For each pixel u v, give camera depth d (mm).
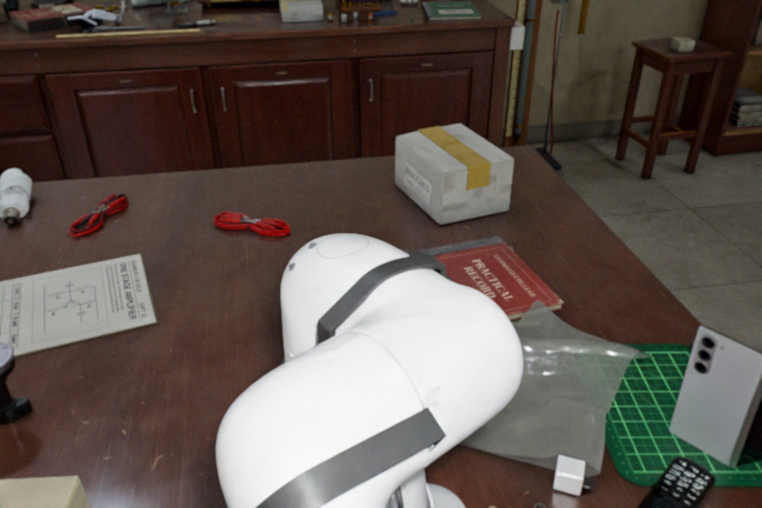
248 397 310
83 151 2664
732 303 2546
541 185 1392
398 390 314
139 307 1036
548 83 3717
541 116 3811
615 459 779
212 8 2889
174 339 974
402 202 1333
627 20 3612
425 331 338
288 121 2740
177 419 840
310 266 404
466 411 336
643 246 2900
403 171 1345
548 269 1123
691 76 3817
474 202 1253
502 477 761
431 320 345
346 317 367
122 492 748
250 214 1295
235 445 296
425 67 2725
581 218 1271
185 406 859
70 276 1111
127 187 1398
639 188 3373
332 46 2633
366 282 375
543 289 1028
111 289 1078
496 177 1245
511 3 3458
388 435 300
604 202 3249
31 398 875
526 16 3219
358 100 2769
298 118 2741
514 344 358
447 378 328
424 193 1276
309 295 397
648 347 947
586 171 3549
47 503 632
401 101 2779
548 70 3678
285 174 1448
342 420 297
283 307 420
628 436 808
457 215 1252
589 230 1232
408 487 440
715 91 3286
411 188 1326
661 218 3109
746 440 747
